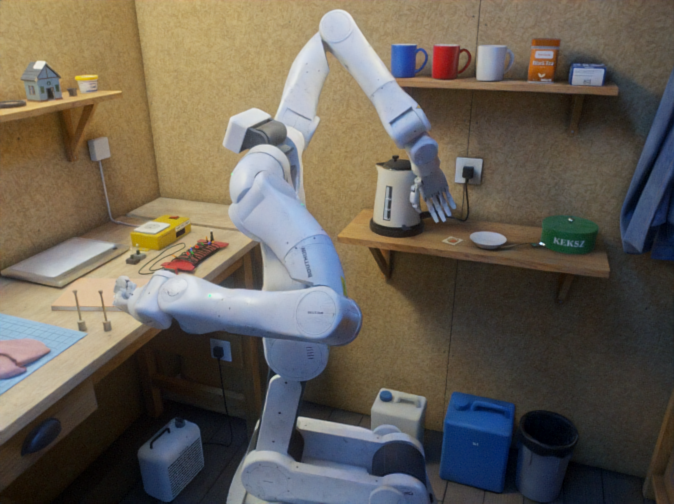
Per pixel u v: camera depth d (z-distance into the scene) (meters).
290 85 1.389
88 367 1.218
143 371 2.312
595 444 2.069
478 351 2.091
